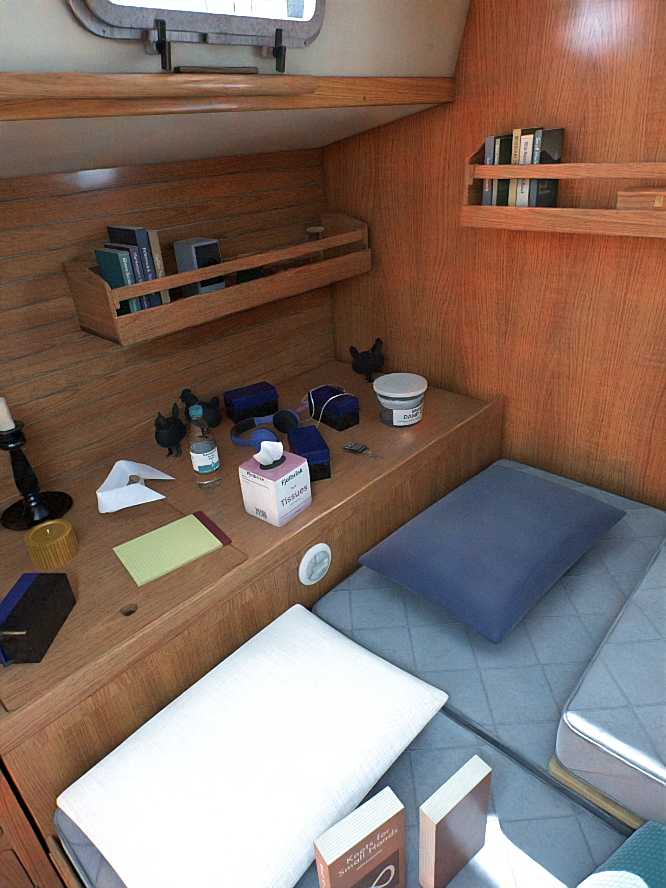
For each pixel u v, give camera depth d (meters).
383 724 0.916
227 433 1.730
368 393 1.922
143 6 0.872
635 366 1.460
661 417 1.463
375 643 1.203
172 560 1.209
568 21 1.279
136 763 0.876
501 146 1.383
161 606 1.103
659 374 1.427
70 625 1.074
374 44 1.261
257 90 1.045
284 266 1.921
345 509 1.328
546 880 0.807
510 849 0.843
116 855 0.801
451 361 1.849
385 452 1.566
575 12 1.264
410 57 1.358
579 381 1.577
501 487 1.433
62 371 1.490
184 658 1.089
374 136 1.732
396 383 1.680
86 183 1.404
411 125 1.635
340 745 0.873
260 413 1.801
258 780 0.823
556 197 1.437
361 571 1.402
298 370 2.104
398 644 1.195
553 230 1.313
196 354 1.769
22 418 1.451
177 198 1.583
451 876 0.805
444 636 1.203
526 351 1.653
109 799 0.846
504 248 1.582
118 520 1.366
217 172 1.648
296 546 1.237
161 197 1.550
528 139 1.324
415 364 1.957
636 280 1.383
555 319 1.558
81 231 1.427
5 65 0.809
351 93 1.264
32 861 1.106
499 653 1.155
